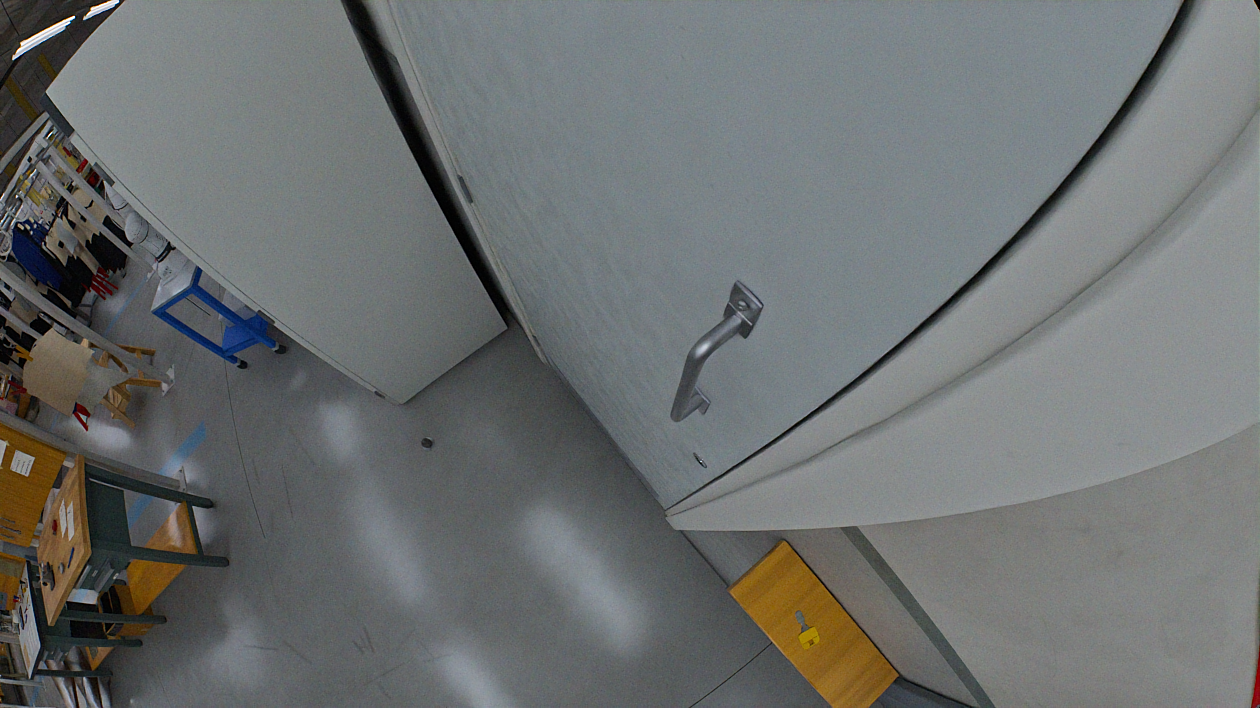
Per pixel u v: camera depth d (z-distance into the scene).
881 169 0.111
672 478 0.864
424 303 1.310
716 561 1.118
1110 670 0.062
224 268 0.692
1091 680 0.075
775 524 0.380
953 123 0.079
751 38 0.116
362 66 0.619
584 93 0.230
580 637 1.283
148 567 1.080
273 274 0.818
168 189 0.463
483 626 1.300
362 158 0.789
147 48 0.244
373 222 0.946
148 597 1.007
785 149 0.142
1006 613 0.140
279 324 0.932
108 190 0.684
